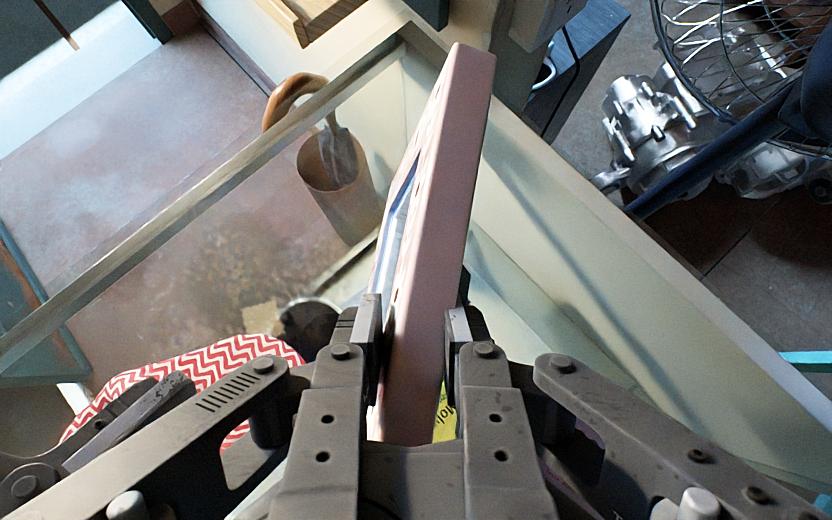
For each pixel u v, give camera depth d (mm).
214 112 1411
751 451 359
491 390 84
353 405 80
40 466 109
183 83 1442
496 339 655
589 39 788
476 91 149
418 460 75
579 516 64
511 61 434
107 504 66
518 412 78
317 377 97
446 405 631
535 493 59
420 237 134
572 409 91
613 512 85
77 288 300
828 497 964
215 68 1452
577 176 306
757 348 274
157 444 78
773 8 1305
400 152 791
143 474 71
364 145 972
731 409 336
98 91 1447
